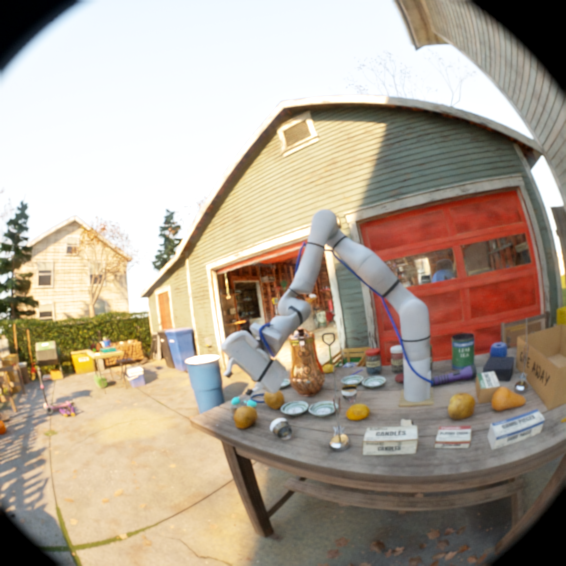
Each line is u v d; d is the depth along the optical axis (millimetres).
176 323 5442
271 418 675
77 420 1696
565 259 845
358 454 399
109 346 3266
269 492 983
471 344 613
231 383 3412
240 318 8959
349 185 2749
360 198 2667
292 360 856
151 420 2059
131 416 2109
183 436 1748
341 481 415
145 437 1653
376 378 811
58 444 1054
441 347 2210
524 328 1296
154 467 1189
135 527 509
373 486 362
